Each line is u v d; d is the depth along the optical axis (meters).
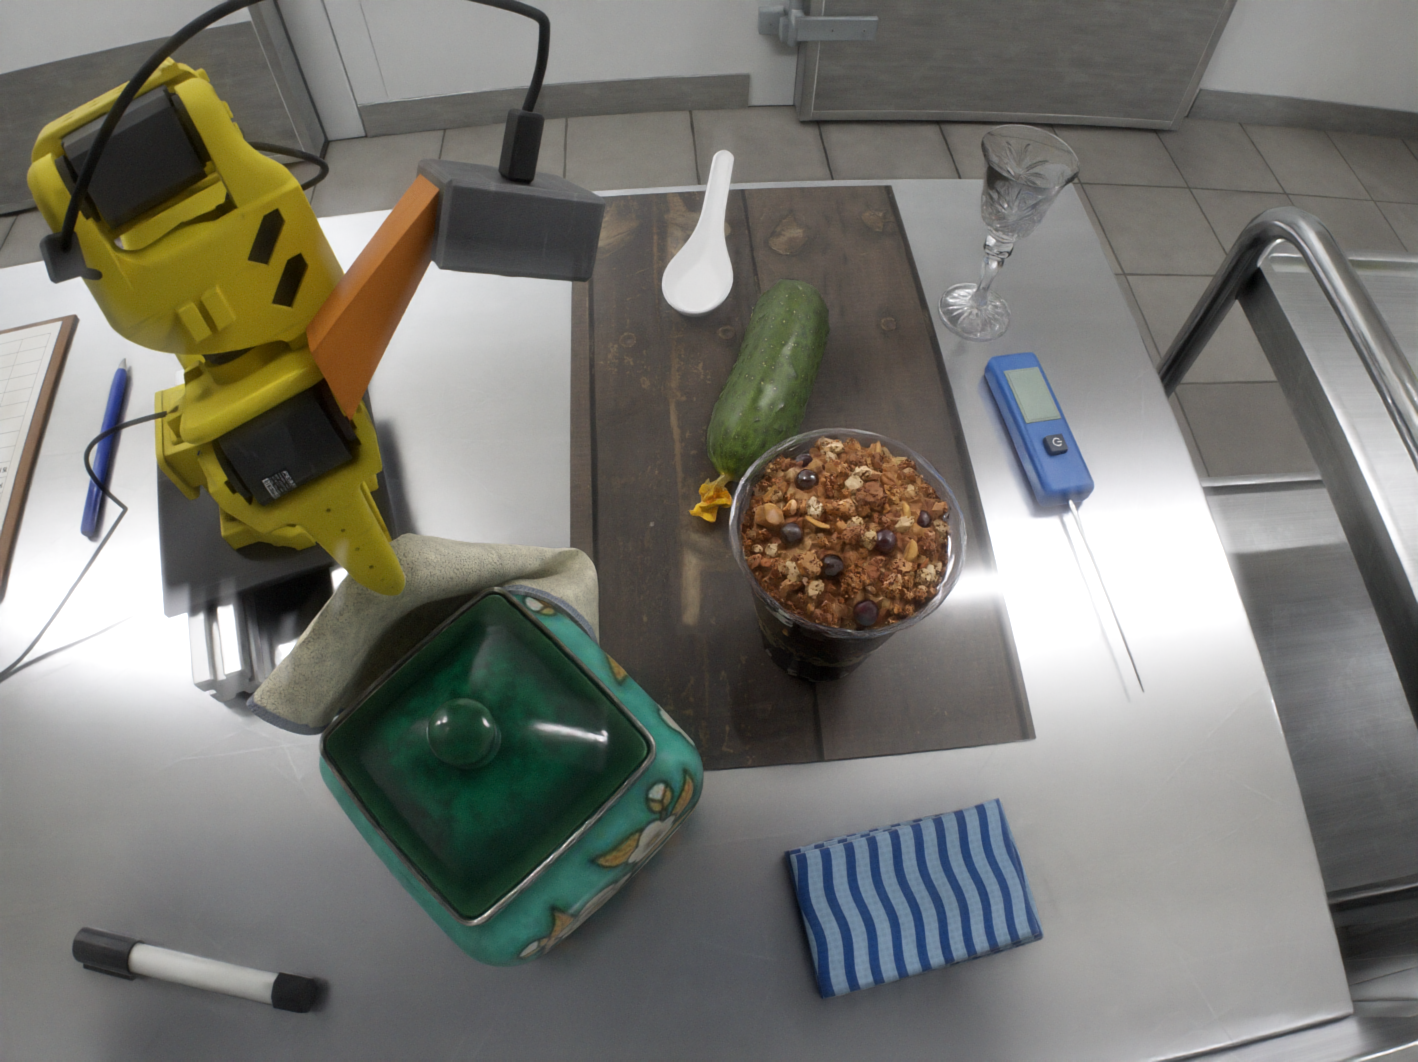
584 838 0.306
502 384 0.550
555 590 0.368
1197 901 0.392
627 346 0.561
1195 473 0.515
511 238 0.215
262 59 1.706
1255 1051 0.336
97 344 0.578
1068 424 0.533
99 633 0.469
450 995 0.380
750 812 0.423
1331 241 0.479
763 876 0.408
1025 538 0.494
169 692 0.452
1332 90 1.979
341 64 1.849
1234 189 1.944
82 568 0.490
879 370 0.550
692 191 0.633
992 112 1.983
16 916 0.388
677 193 0.632
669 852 0.414
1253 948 0.379
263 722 0.445
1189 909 0.391
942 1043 0.367
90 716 0.444
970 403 0.540
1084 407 0.539
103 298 0.203
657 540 0.493
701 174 1.932
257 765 0.433
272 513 0.242
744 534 0.367
